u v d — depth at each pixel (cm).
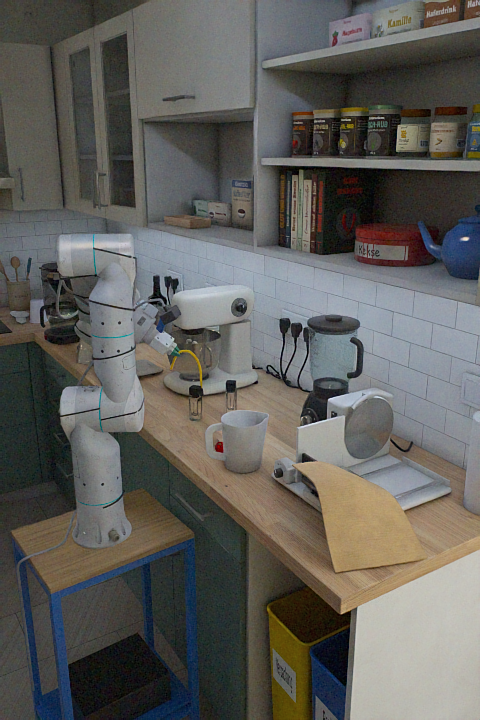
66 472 308.6
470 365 166.4
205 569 185.7
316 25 176.4
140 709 188.8
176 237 299.1
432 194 167.5
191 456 182.0
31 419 319.5
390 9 143.2
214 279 274.8
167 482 199.6
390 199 180.4
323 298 213.5
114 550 169.5
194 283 291.3
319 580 129.8
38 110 307.4
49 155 315.5
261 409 214.8
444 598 144.8
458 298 126.8
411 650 143.4
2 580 273.1
